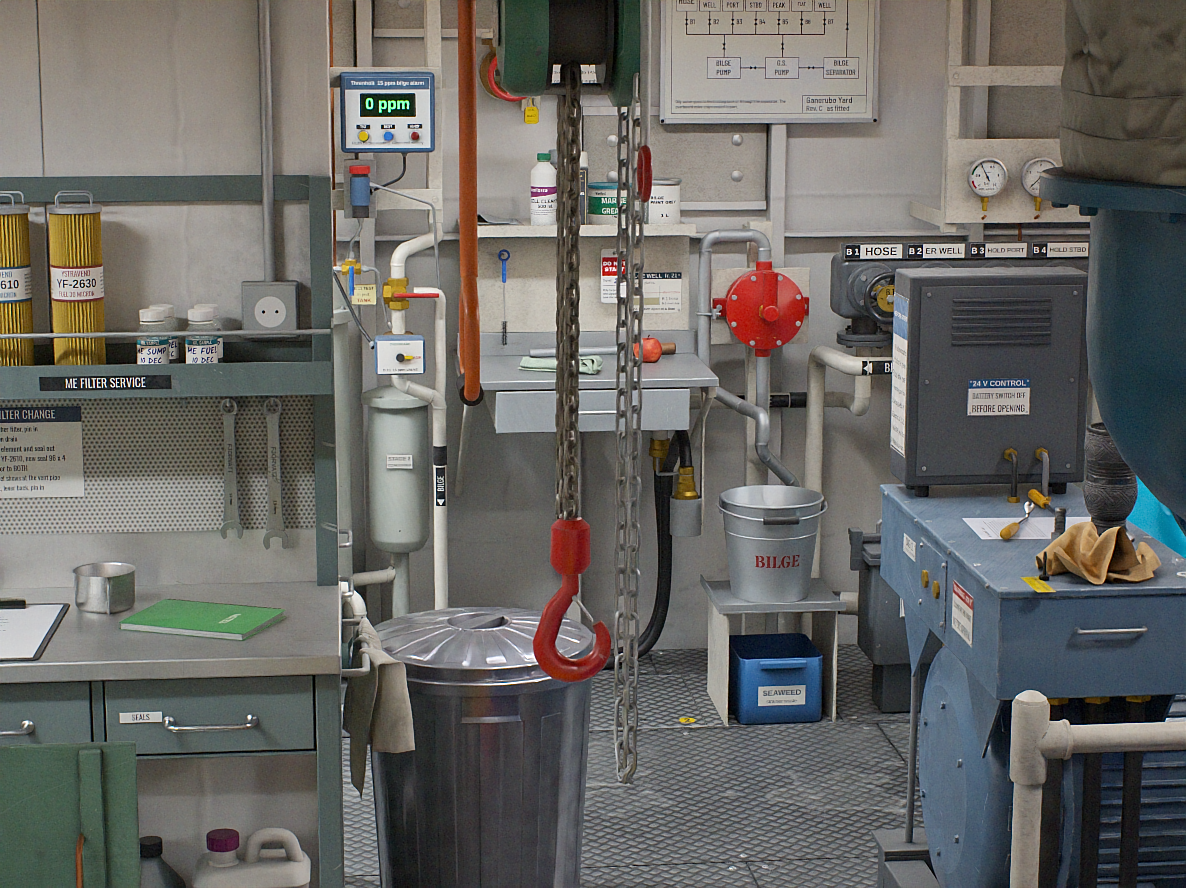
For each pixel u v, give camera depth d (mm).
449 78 6168
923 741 4353
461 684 4292
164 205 3693
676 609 6506
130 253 3701
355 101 5646
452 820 4385
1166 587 3753
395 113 5661
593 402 5665
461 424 6344
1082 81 2263
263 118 3663
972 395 4375
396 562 6098
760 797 5311
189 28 3646
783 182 6243
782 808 5238
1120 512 4038
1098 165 2243
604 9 2288
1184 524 2487
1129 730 3529
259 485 3776
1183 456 2277
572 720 4438
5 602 3629
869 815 5194
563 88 2328
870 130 6313
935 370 4360
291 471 3778
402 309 5782
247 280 3729
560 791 4446
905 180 6349
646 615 6500
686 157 6243
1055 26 6283
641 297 2313
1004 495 4442
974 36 6238
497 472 6380
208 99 3669
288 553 3805
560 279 2387
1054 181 2277
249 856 3777
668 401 5685
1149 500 5459
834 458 6473
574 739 4460
